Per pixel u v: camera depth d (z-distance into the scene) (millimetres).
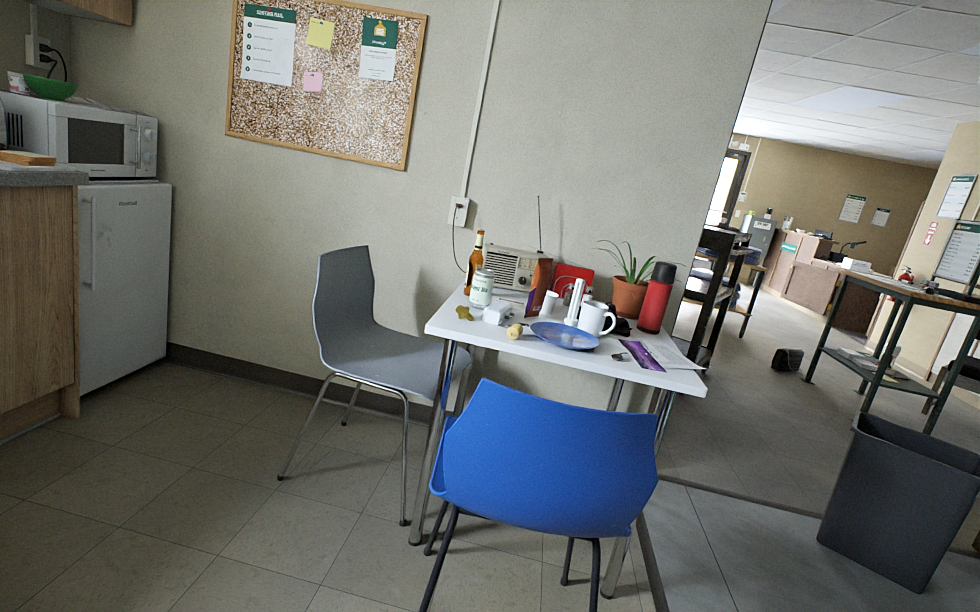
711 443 2654
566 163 1946
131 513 1494
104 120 1853
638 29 1808
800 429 3060
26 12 1933
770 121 6849
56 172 1546
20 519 1401
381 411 2298
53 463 1628
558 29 1845
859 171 8307
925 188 8225
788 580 1751
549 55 1869
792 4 3061
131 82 2125
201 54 2055
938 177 5159
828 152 8310
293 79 2013
